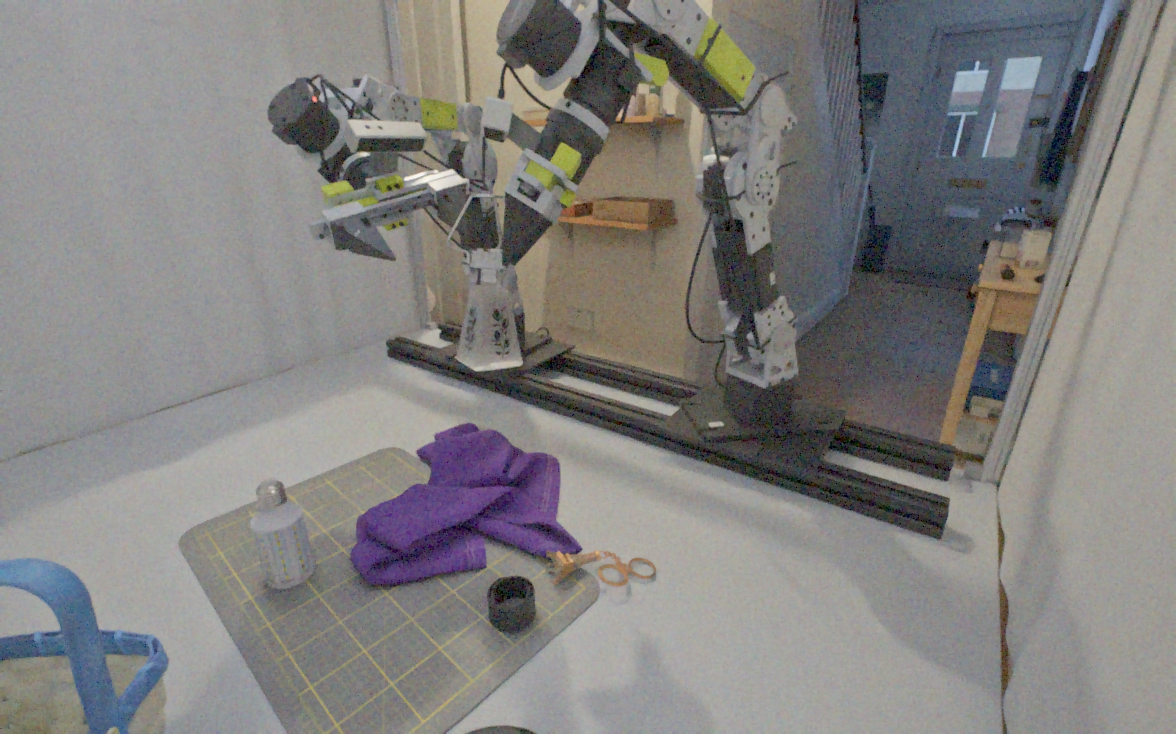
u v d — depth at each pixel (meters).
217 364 1.049
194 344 1.008
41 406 0.852
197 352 1.016
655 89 1.776
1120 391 0.408
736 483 0.770
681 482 0.772
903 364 3.124
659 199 1.990
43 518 0.696
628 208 1.891
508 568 0.611
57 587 0.293
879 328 3.743
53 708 0.399
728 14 1.820
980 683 0.483
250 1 0.962
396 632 0.530
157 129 0.895
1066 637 0.381
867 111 5.232
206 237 0.984
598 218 1.982
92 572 0.608
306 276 1.153
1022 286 1.553
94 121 0.828
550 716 0.455
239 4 0.948
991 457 0.760
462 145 0.914
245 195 1.025
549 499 0.725
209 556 0.628
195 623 0.543
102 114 0.834
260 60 0.994
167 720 0.451
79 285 0.856
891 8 4.894
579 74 0.480
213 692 0.475
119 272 0.896
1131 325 0.409
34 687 0.397
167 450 0.852
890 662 0.503
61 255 0.832
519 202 0.483
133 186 0.884
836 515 0.703
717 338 2.418
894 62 4.996
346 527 0.677
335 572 0.605
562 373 1.143
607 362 1.094
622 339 2.326
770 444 0.780
